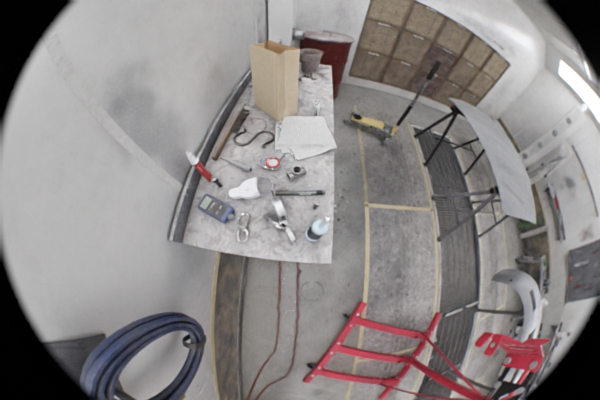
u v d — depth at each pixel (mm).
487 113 2050
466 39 1028
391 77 2079
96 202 149
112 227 184
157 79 230
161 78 240
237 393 528
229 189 476
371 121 1766
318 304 1090
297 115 627
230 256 847
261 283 1126
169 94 287
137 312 191
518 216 666
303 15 1307
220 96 540
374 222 1404
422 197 1555
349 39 1310
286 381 736
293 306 1070
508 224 1524
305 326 1003
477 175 1820
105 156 162
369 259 1266
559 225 641
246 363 793
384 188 1555
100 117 128
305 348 913
